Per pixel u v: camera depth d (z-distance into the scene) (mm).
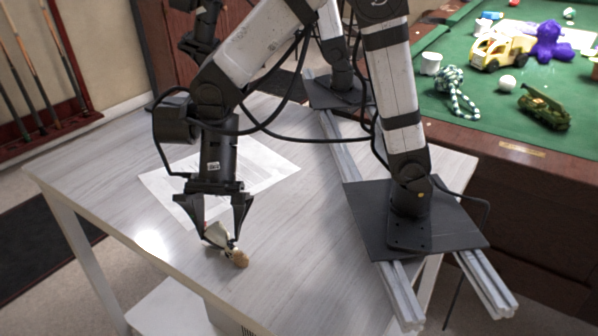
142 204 756
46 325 1495
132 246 698
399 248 599
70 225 969
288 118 1036
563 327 1465
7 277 1678
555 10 2305
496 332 1451
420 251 593
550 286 1077
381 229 643
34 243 1840
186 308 1289
